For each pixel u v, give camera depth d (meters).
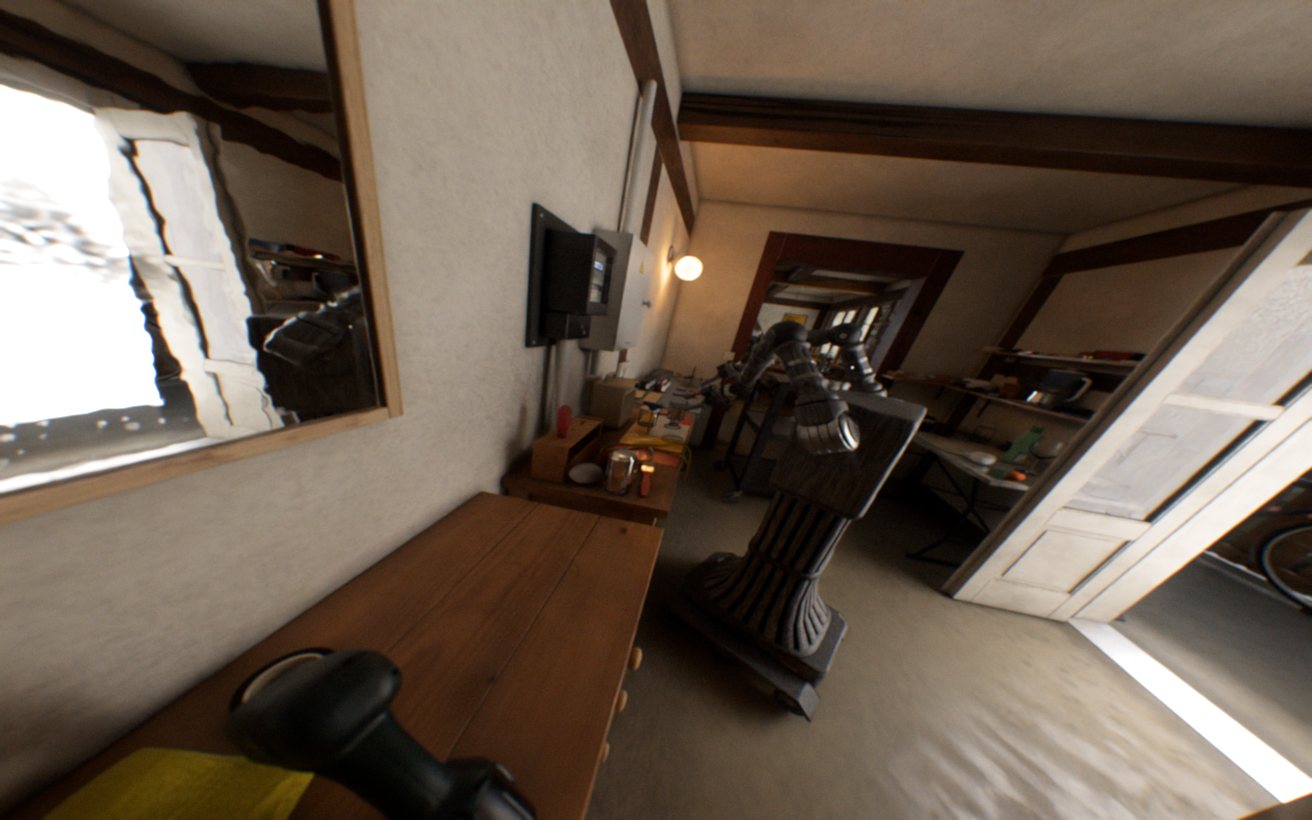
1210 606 1.825
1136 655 1.421
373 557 0.507
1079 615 1.575
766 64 1.112
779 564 1.013
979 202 1.862
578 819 0.283
